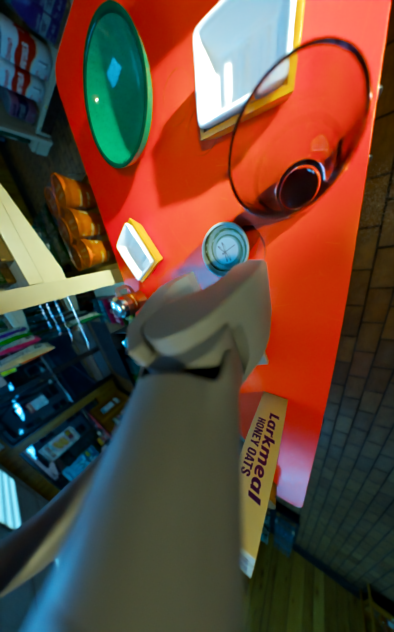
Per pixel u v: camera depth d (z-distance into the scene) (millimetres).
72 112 366
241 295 97
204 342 90
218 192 270
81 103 342
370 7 132
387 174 634
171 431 58
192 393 69
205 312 89
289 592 2228
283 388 369
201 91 190
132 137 303
